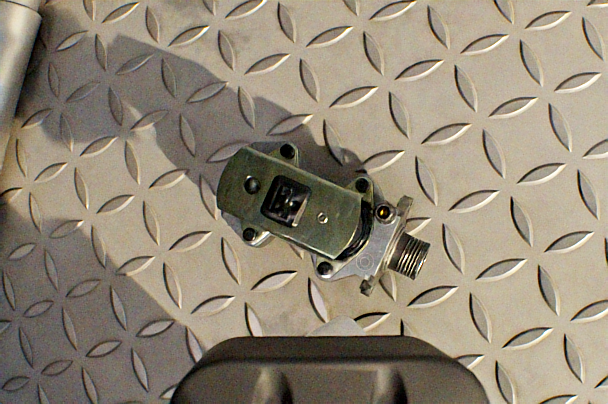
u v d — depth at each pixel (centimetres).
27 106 39.7
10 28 36.1
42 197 39.2
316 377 9.0
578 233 34.2
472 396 9.2
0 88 36.4
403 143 35.9
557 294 34.3
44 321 38.8
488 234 35.0
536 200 34.7
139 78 38.5
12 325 39.2
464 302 35.0
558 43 34.8
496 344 34.6
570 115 34.6
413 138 35.8
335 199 28.8
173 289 37.5
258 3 37.5
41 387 38.6
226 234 37.1
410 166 35.7
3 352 39.2
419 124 35.8
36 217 39.2
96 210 38.5
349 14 36.7
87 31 39.3
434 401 9.2
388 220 30.8
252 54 37.4
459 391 9.2
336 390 9.0
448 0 35.8
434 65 35.8
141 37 38.6
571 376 33.9
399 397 9.3
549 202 34.5
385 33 36.3
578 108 34.5
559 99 34.7
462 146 35.4
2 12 35.7
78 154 38.9
